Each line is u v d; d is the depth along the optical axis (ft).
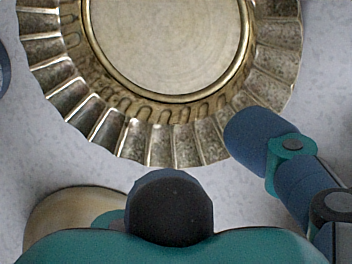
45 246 0.479
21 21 1.070
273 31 0.957
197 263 0.472
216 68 1.038
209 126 1.037
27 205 1.249
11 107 1.189
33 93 1.166
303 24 0.985
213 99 1.044
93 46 1.087
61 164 1.196
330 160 1.040
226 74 1.033
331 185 0.708
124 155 1.089
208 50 1.033
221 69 1.036
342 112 1.009
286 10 0.935
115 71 1.090
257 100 0.991
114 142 1.088
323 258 0.498
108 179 1.175
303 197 0.706
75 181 1.198
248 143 0.781
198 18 1.021
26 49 1.084
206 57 1.037
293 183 0.723
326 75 0.999
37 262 0.473
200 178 1.119
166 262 0.472
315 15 0.975
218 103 1.035
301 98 1.022
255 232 0.488
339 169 1.040
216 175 1.108
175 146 1.057
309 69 1.004
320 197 0.690
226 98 1.022
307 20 0.981
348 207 0.677
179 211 0.490
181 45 1.043
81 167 1.185
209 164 1.045
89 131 1.093
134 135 1.080
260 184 1.089
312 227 0.685
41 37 1.068
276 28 0.953
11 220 1.273
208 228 0.499
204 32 1.025
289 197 0.723
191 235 0.492
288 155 0.747
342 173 1.040
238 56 1.018
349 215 0.670
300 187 0.715
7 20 1.135
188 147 1.055
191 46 1.039
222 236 0.488
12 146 1.216
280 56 0.961
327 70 0.996
